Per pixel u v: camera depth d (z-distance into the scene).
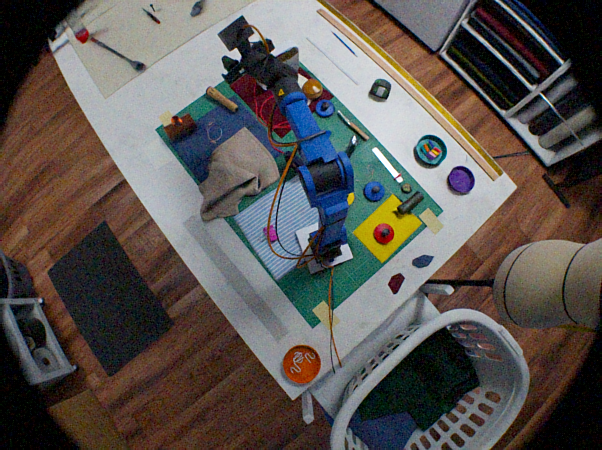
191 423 1.607
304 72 1.020
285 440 1.601
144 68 1.007
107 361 1.659
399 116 0.997
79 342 1.678
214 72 1.020
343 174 0.495
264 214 0.916
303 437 1.606
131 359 1.669
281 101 0.530
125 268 1.774
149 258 1.794
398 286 0.883
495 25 1.564
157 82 1.010
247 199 0.927
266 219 0.913
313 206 0.525
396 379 0.908
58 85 2.043
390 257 0.899
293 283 0.878
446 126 0.988
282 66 0.540
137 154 0.954
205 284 0.876
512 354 0.713
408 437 0.883
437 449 0.787
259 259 0.890
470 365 0.899
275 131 0.972
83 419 1.388
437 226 0.923
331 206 0.528
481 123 2.024
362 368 0.920
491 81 1.892
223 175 0.907
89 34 1.061
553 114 1.678
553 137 1.774
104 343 1.680
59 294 1.731
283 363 0.814
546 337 1.731
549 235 1.869
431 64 2.115
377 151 0.965
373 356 0.941
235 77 0.613
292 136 0.972
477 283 1.188
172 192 0.930
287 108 0.527
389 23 2.187
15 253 1.775
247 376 1.671
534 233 1.870
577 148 1.603
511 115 1.960
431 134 0.960
